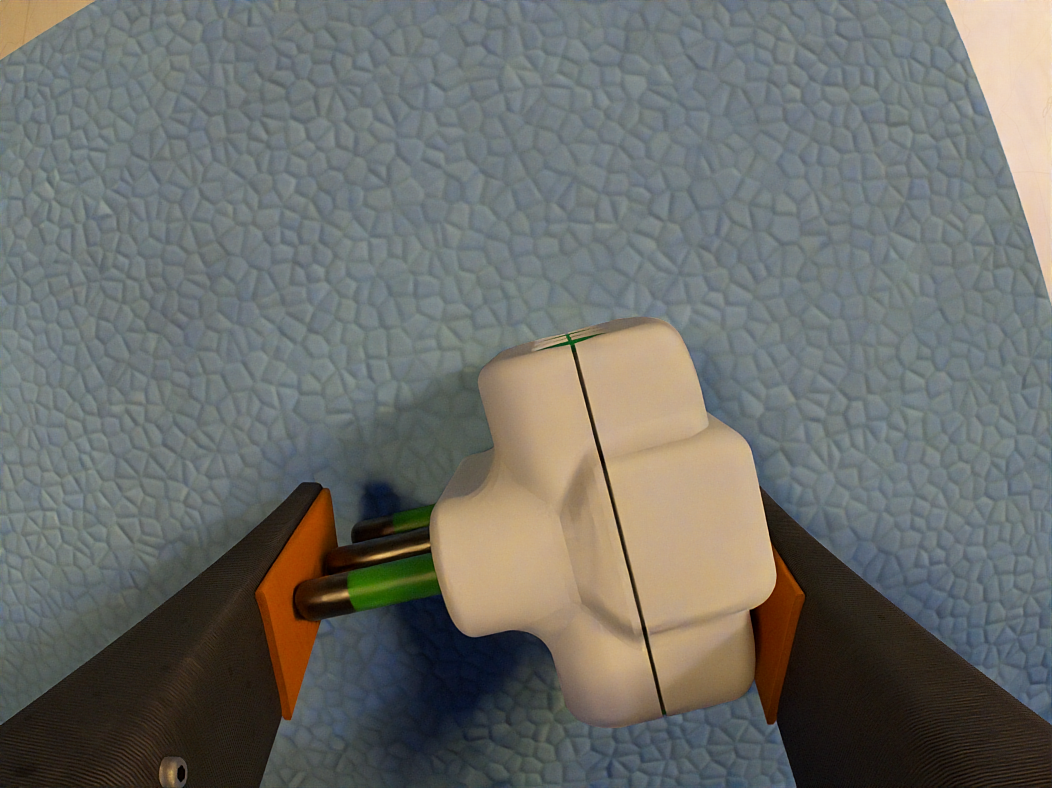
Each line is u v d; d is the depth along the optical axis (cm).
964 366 11.5
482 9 11.2
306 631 9.3
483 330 11.8
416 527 11.1
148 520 12.5
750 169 11.3
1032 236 11.5
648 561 7.6
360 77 11.4
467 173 11.5
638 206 11.4
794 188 11.3
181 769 5.5
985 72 11.2
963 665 6.0
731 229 11.4
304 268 11.8
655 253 11.5
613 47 11.2
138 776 5.1
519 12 11.2
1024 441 11.6
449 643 12.5
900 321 11.4
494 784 12.8
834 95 11.0
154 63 11.5
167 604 7.3
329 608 8.6
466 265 11.7
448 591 8.0
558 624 8.2
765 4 10.9
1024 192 11.4
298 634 8.9
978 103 10.9
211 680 6.6
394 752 12.8
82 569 12.7
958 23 11.1
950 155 11.0
